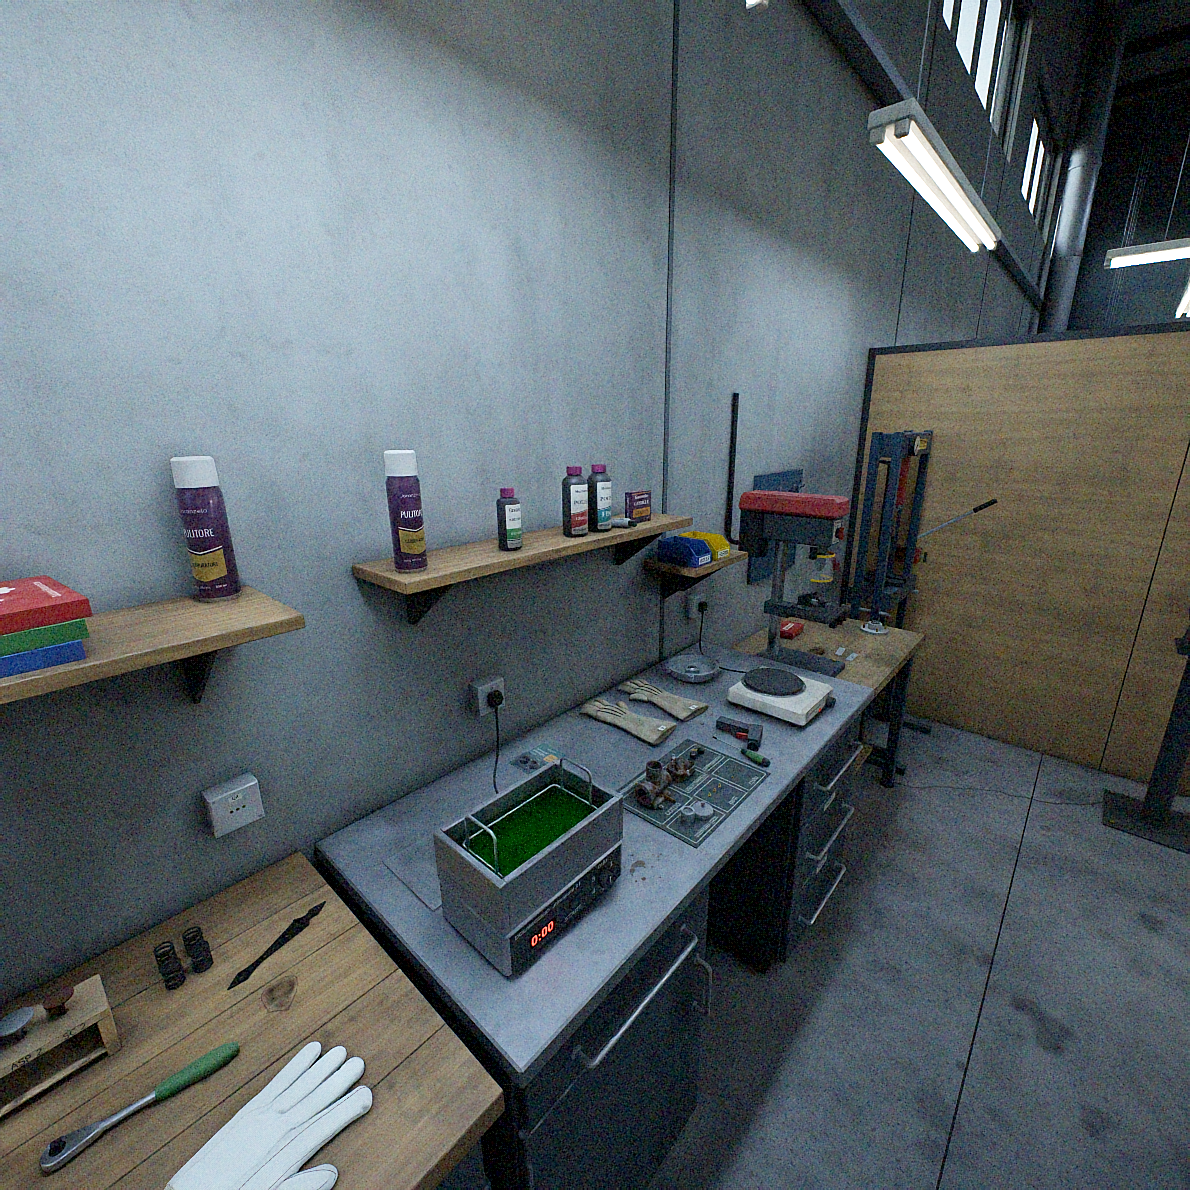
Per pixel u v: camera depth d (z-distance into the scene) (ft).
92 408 2.831
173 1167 2.309
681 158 5.792
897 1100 5.072
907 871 7.651
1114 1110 4.988
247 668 3.588
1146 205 30.942
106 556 2.975
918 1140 4.789
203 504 3.007
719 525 7.734
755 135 6.699
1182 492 8.434
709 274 6.515
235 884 3.732
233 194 3.099
